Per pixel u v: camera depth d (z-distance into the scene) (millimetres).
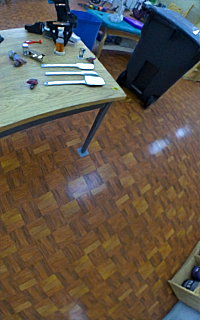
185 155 1763
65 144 1185
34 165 1024
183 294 861
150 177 1392
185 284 943
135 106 1723
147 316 823
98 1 3004
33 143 1081
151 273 1015
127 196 1221
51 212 948
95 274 874
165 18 771
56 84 446
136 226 1145
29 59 453
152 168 1445
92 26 1255
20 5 1999
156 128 1716
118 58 2115
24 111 371
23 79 409
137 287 925
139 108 1738
